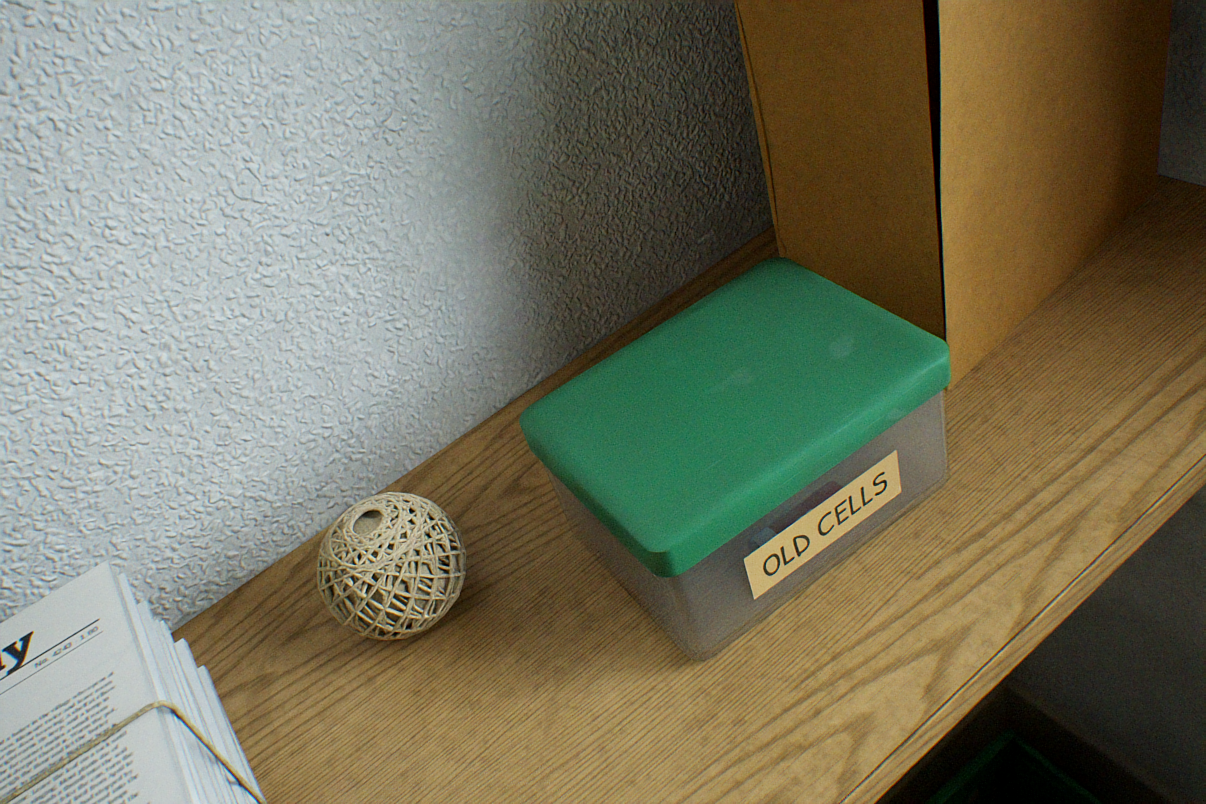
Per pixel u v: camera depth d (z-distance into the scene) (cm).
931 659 40.7
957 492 46.6
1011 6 42.6
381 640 49.1
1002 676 41.1
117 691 37.3
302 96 46.1
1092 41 48.5
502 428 58.6
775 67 48.0
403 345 54.5
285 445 52.8
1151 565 89.0
